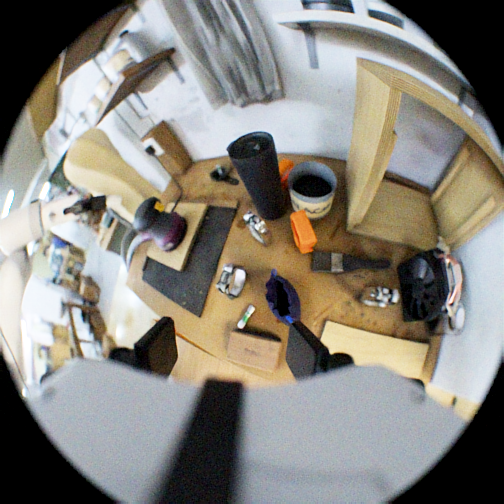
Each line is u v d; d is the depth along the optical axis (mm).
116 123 408
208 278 389
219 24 92
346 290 286
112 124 408
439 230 207
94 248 2892
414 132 176
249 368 290
